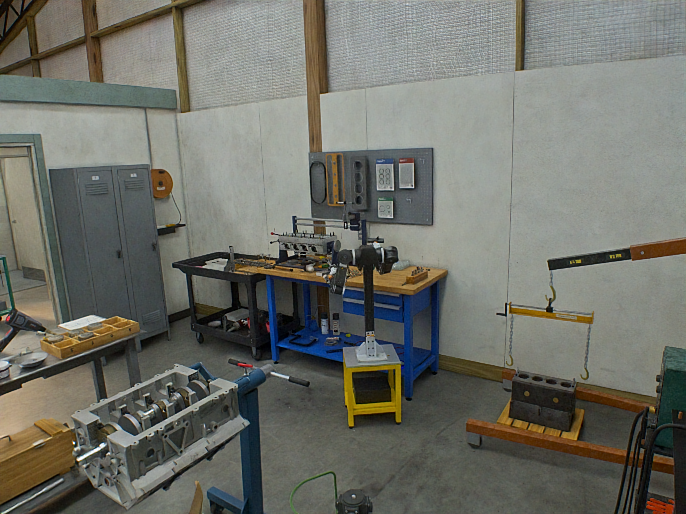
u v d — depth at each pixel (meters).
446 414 3.334
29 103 3.969
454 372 3.973
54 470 2.485
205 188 5.216
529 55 3.280
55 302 4.336
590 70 2.977
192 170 5.278
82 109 4.368
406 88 3.699
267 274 4.089
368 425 3.237
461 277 3.763
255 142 4.677
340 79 4.150
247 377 1.837
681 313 2.960
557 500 2.438
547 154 3.228
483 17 3.389
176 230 5.406
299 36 4.286
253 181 4.795
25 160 7.118
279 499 2.544
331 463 2.841
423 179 3.754
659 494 2.420
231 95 4.898
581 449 2.608
